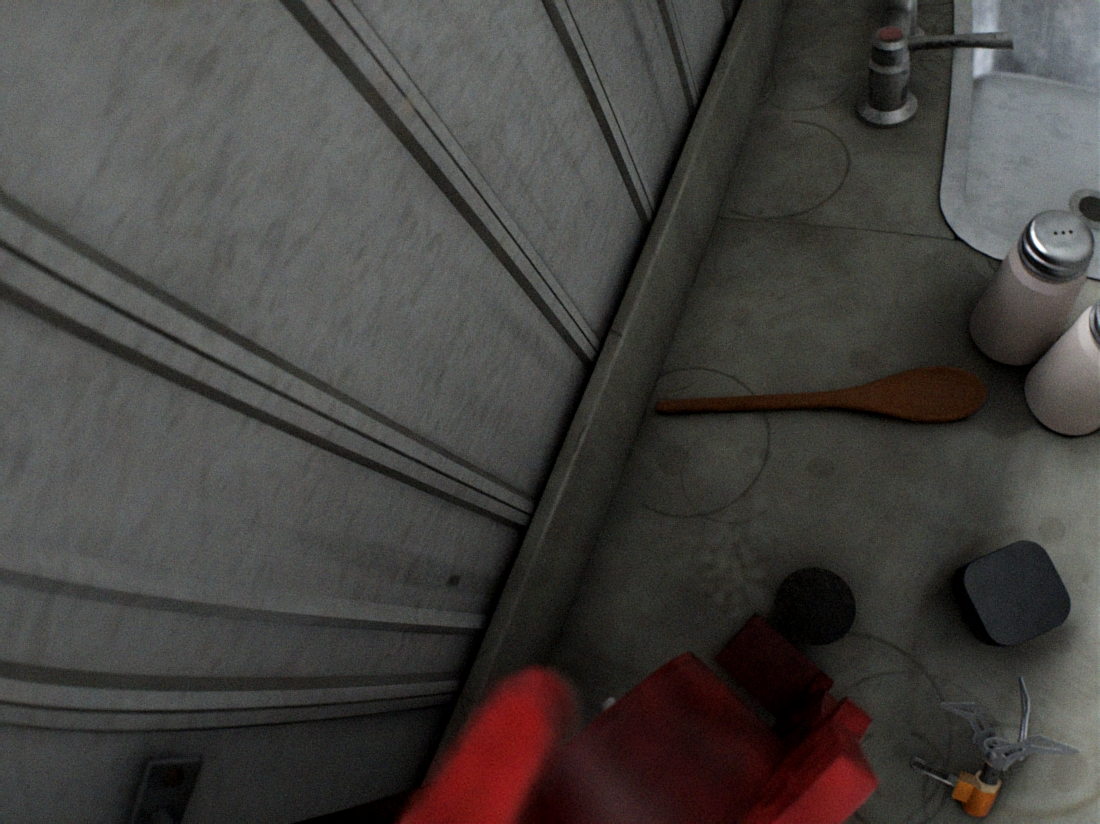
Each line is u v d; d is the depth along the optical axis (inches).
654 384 16.73
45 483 5.00
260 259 6.57
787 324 15.75
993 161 22.23
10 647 4.81
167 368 5.81
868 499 13.09
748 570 13.76
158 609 6.37
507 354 11.49
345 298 7.81
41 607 5.11
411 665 11.20
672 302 16.41
